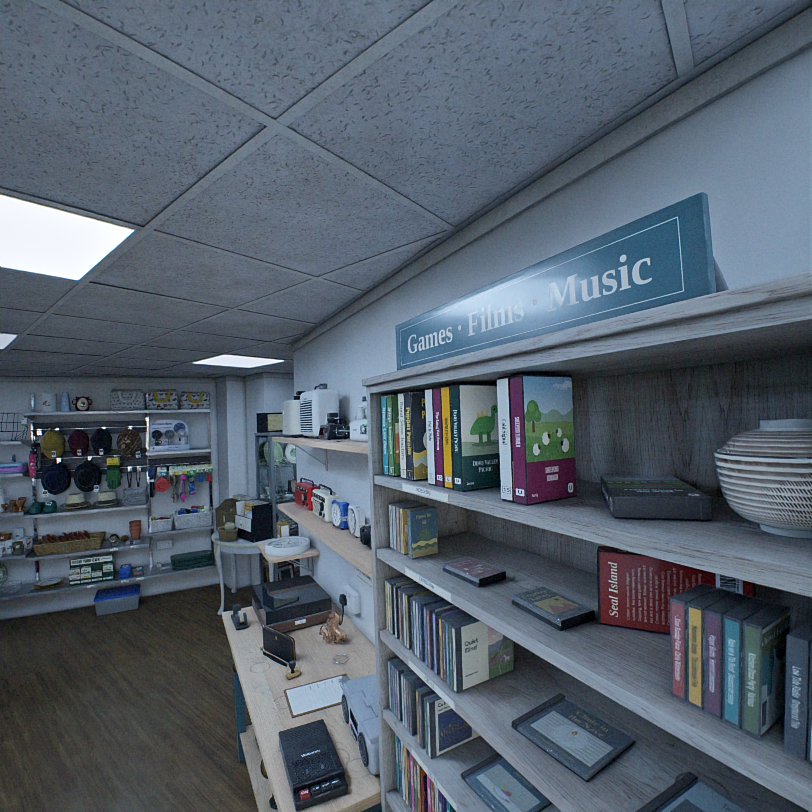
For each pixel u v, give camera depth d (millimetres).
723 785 534
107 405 4289
